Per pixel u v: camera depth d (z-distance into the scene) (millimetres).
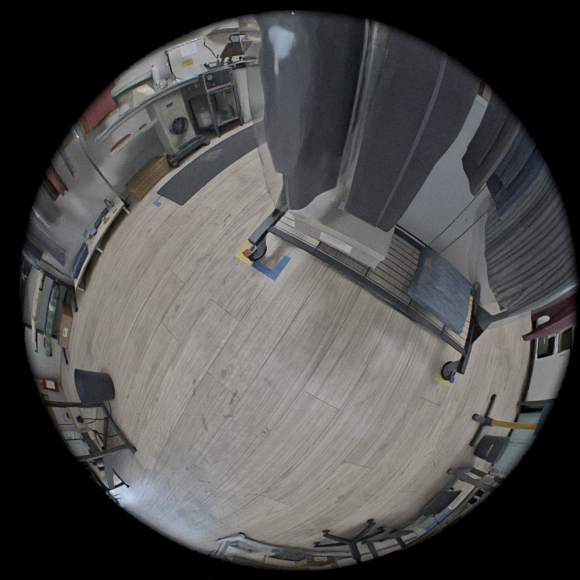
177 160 1108
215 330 699
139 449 423
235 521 291
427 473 402
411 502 302
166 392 593
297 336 695
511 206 103
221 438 542
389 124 109
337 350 677
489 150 90
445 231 627
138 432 476
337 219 549
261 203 915
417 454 477
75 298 707
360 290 755
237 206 912
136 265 807
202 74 460
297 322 713
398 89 63
